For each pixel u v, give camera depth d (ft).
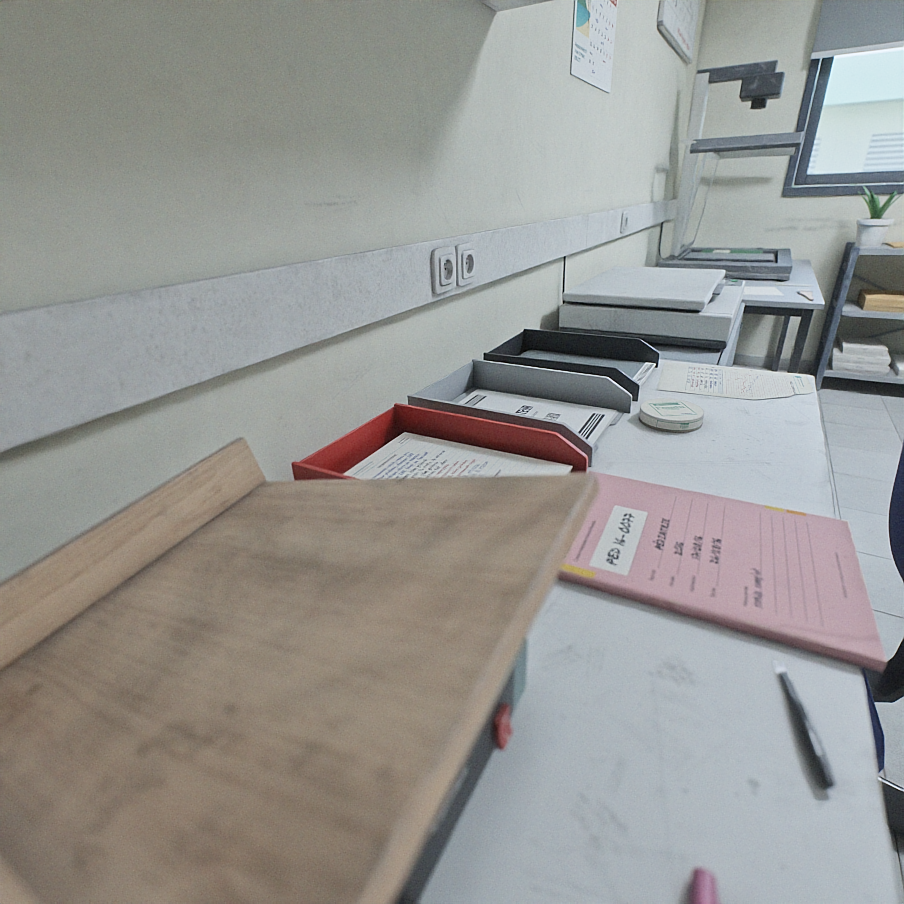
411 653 0.857
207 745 0.823
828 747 1.328
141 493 1.954
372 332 2.972
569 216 5.467
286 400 2.499
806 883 1.073
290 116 2.216
